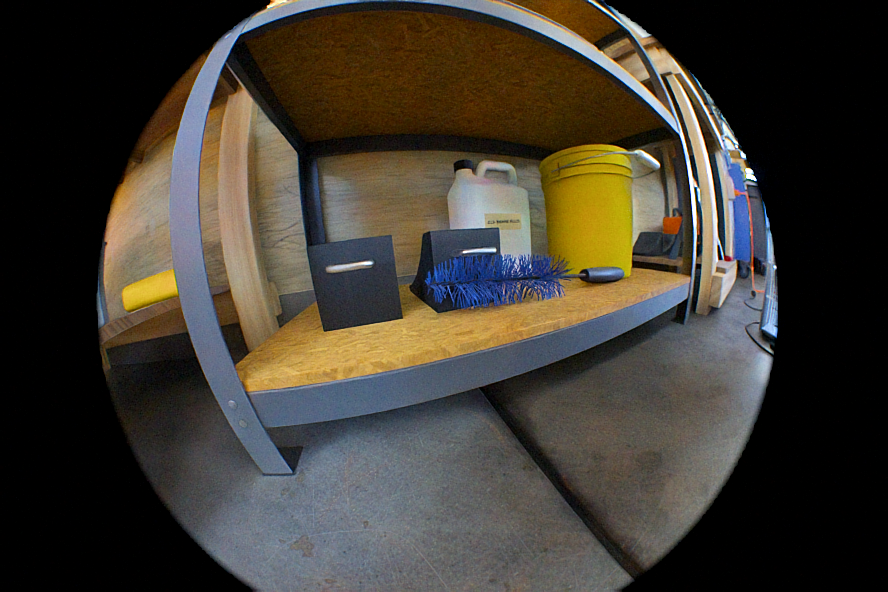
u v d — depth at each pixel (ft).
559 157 1.169
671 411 0.525
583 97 0.906
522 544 0.312
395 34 0.522
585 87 0.800
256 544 0.245
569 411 0.714
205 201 1.202
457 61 0.733
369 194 1.611
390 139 1.449
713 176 1.654
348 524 0.388
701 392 0.518
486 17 0.375
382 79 0.822
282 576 0.181
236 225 1.171
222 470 0.452
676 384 0.639
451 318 0.800
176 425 0.568
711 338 0.823
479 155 1.765
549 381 0.919
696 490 0.193
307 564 0.246
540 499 0.420
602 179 1.034
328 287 0.745
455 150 1.624
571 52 0.476
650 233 2.139
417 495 0.486
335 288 0.753
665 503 0.237
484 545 0.329
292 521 0.362
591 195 1.100
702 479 0.207
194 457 0.447
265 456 0.482
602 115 1.054
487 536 0.351
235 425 0.439
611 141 1.423
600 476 0.426
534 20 0.386
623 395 0.709
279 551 0.255
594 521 0.317
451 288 0.868
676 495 0.234
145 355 1.150
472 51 0.658
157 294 0.696
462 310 0.886
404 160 1.617
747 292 1.247
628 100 0.775
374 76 0.786
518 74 0.808
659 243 2.031
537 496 0.431
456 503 0.454
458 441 0.671
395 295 0.819
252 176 1.183
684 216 1.028
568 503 0.405
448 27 0.502
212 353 0.391
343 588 0.205
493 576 0.246
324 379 0.504
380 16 0.402
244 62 0.333
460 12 0.357
